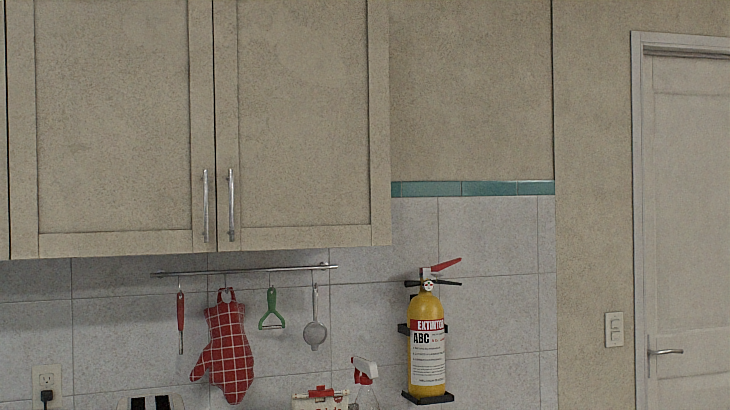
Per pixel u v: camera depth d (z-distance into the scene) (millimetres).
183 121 1776
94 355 2009
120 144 1730
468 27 2380
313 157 1881
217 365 2014
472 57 2385
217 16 1794
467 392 2375
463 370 2370
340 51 1904
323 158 1890
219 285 2118
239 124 1820
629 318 2577
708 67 2791
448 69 2358
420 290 2241
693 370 2771
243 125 1823
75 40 1697
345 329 2241
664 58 2725
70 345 1989
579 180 2510
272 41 1846
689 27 2659
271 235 1839
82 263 1999
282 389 2178
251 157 1830
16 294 1946
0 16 1640
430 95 2338
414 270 2314
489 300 2400
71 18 1695
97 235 1707
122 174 1731
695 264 2778
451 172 2362
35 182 1663
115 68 1726
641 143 2586
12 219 1648
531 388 2451
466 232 2372
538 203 2458
